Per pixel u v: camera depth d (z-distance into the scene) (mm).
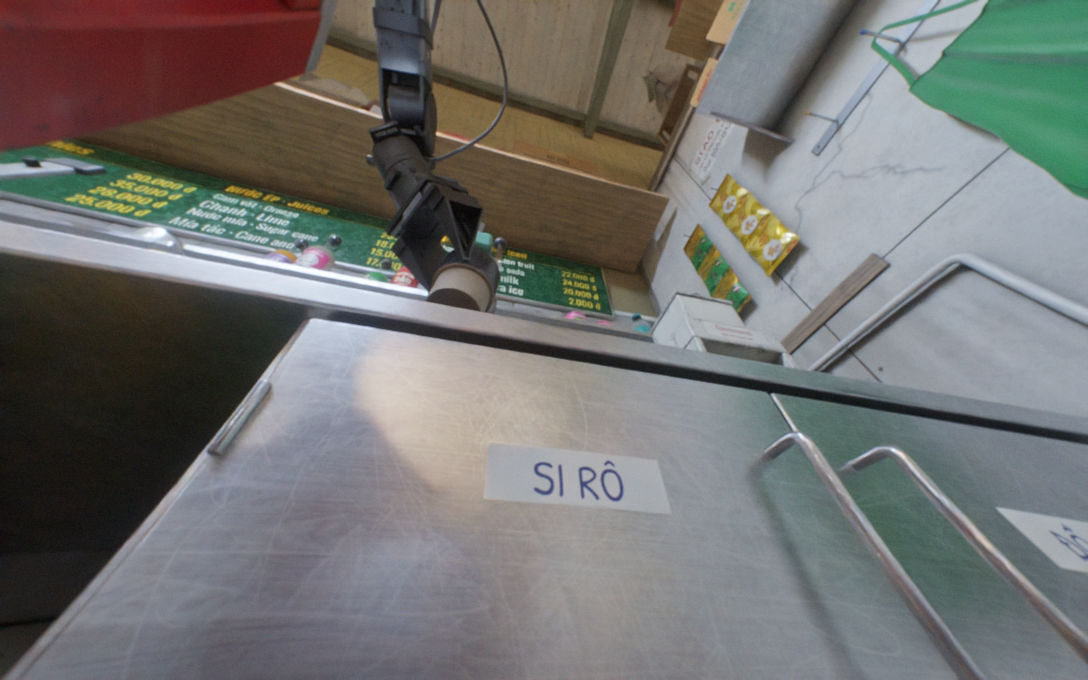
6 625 571
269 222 1315
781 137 1017
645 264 1795
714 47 1521
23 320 308
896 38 801
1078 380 513
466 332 326
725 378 381
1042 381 536
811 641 215
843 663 212
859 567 257
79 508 530
